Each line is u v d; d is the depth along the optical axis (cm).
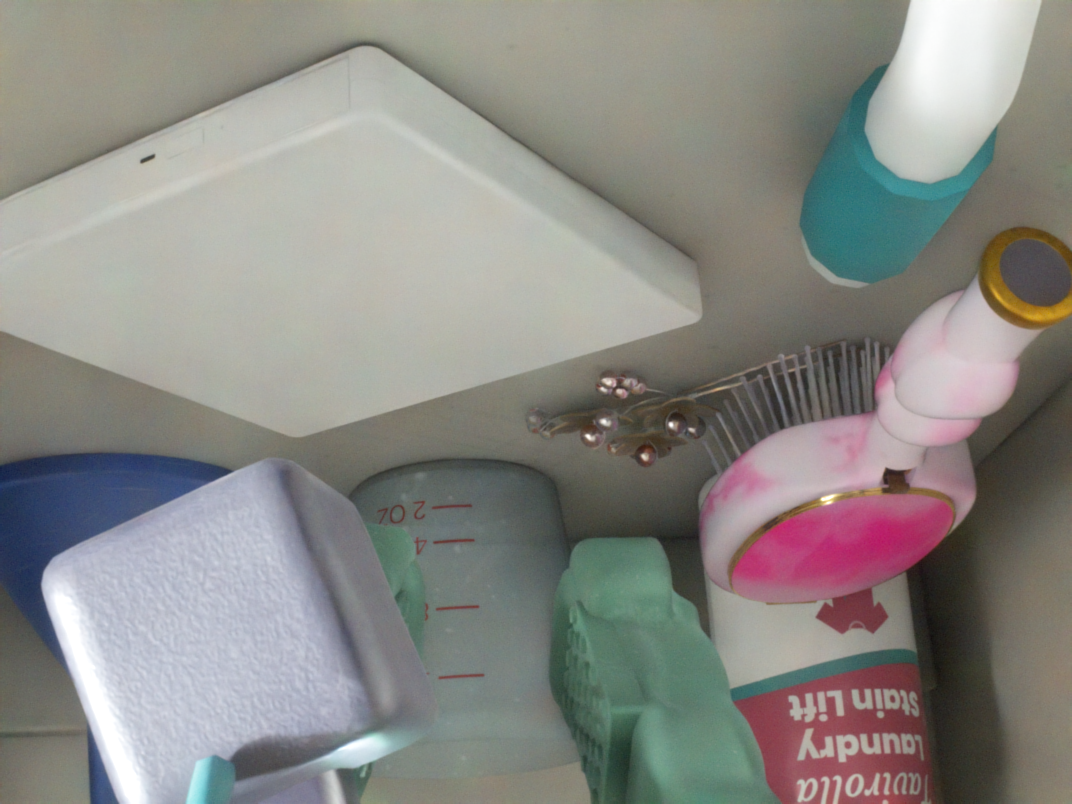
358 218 39.7
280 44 35.8
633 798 26.2
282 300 43.7
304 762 13.6
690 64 37.7
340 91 35.8
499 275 43.2
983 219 46.2
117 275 41.6
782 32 36.7
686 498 69.0
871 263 40.4
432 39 36.1
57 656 61.6
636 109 39.4
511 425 59.3
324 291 43.4
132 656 13.8
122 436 57.7
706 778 24.7
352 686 13.5
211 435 58.2
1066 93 39.9
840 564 54.7
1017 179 44.1
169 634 13.8
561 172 41.6
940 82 31.7
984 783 68.3
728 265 48.0
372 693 13.5
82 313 43.6
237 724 13.6
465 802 71.1
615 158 41.6
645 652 27.0
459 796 71.2
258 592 13.8
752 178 43.1
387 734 14.1
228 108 37.5
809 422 52.0
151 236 39.8
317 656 13.6
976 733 69.1
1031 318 41.5
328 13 34.9
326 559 13.9
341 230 40.2
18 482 59.1
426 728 15.2
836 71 38.4
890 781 59.9
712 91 38.9
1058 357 56.7
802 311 51.5
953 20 30.5
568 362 54.1
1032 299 41.6
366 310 44.7
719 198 44.0
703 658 27.3
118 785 13.7
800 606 61.8
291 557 13.8
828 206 39.2
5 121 37.9
